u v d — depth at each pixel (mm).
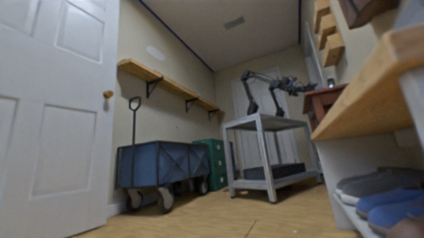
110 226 1175
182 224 1075
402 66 136
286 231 848
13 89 958
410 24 200
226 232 898
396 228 282
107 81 1421
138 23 2145
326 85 2043
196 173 1777
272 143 3250
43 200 965
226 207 1357
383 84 173
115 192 1477
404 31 131
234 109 3710
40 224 933
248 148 3427
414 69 139
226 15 2572
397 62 131
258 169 1612
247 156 3405
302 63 3292
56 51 1171
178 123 2474
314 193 1568
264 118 1546
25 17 1069
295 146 3054
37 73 1062
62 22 1246
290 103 3245
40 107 1040
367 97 213
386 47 137
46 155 1020
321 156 901
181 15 2504
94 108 1292
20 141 940
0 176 856
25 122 972
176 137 2369
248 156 3397
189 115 2788
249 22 2744
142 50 2111
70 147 1124
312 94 1284
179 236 904
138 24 2142
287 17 2720
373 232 423
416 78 137
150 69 1844
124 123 1682
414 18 191
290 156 3072
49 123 1063
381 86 178
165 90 2355
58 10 1233
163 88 2259
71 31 1280
